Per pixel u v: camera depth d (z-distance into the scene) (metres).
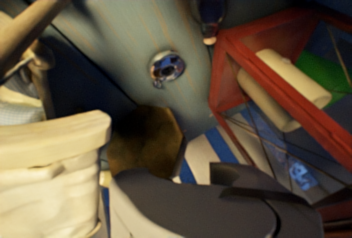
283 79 0.185
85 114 0.067
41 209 0.099
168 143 0.253
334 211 0.168
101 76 0.236
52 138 0.058
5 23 0.115
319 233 0.055
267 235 0.054
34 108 0.175
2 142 0.053
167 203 0.074
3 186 0.068
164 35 0.227
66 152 0.064
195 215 0.065
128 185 0.094
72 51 0.198
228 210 0.068
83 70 0.220
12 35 0.087
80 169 0.077
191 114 0.388
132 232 0.071
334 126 0.151
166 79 0.267
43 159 0.061
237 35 0.234
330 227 0.175
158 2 0.195
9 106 0.173
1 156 0.053
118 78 0.248
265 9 0.256
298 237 0.053
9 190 0.074
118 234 0.087
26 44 0.093
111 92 0.261
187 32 0.236
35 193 0.083
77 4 0.169
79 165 0.073
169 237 0.056
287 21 0.242
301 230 0.056
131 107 0.301
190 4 0.210
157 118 0.278
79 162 0.072
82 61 0.211
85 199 0.107
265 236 0.054
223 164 0.133
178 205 0.072
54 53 0.193
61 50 0.193
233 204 0.072
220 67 0.265
